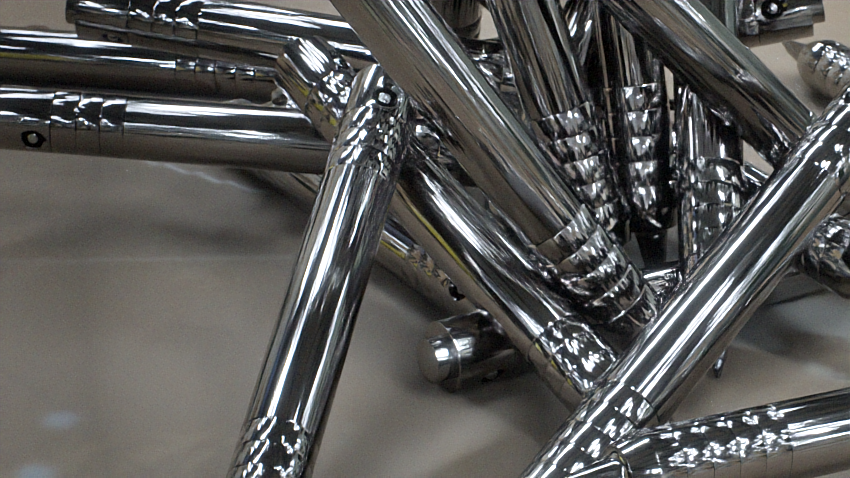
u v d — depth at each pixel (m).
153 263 0.464
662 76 0.449
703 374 0.391
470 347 0.415
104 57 0.535
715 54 0.425
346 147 0.410
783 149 0.438
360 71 0.426
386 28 0.384
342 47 0.469
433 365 0.416
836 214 0.434
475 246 0.415
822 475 0.375
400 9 0.383
